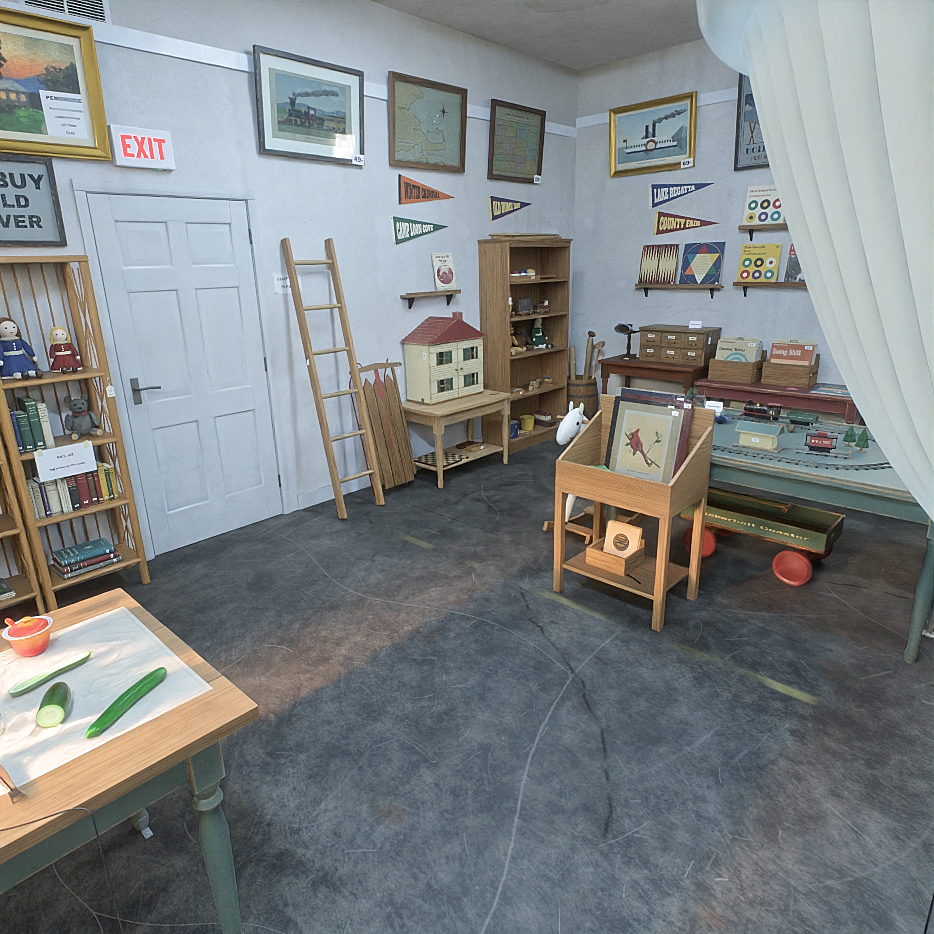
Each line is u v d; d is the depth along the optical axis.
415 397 4.989
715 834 1.918
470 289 5.385
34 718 1.353
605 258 6.128
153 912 1.728
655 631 2.958
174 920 1.706
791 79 0.150
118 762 1.228
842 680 2.589
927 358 0.138
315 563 3.713
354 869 1.836
